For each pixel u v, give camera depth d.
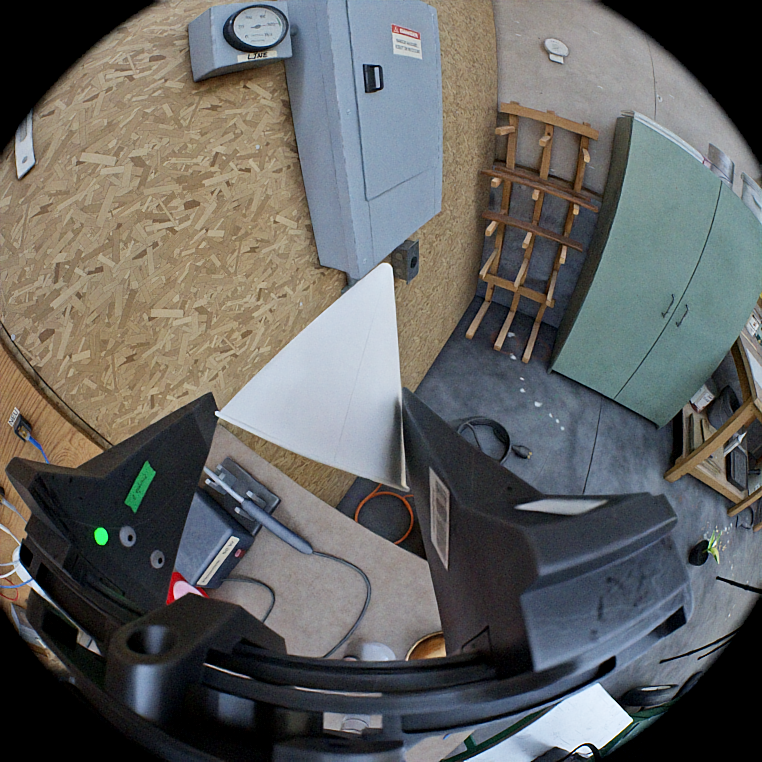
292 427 0.079
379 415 0.092
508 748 0.129
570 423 1.405
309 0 0.126
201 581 0.285
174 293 0.332
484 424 1.437
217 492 0.411
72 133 0.084
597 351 1.268
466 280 1.635
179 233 0.298
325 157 0.372
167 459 0.075
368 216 0.472
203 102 0.207
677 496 1.021
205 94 0.200
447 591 0.057
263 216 0.402
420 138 0.472
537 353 1.691
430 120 0.465
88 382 0.252
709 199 0.386
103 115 0.105
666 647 0.450
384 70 0.292
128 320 0.283
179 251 0.311
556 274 1.435
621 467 1.214
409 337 1.186
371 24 0.201
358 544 0.374
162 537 0.068
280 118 0.317
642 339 1.043
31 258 0.123
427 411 0.084
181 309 0.353
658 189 0.562
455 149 0.837
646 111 0.475
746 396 0.518
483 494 0.051
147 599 0.053
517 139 1.095
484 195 1.332
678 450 1.181
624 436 1.312
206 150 0.261
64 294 0.186
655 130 0.407
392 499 1.274
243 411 0.084
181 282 0.335
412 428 0.081
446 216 1.016
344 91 0.276
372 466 0.082
